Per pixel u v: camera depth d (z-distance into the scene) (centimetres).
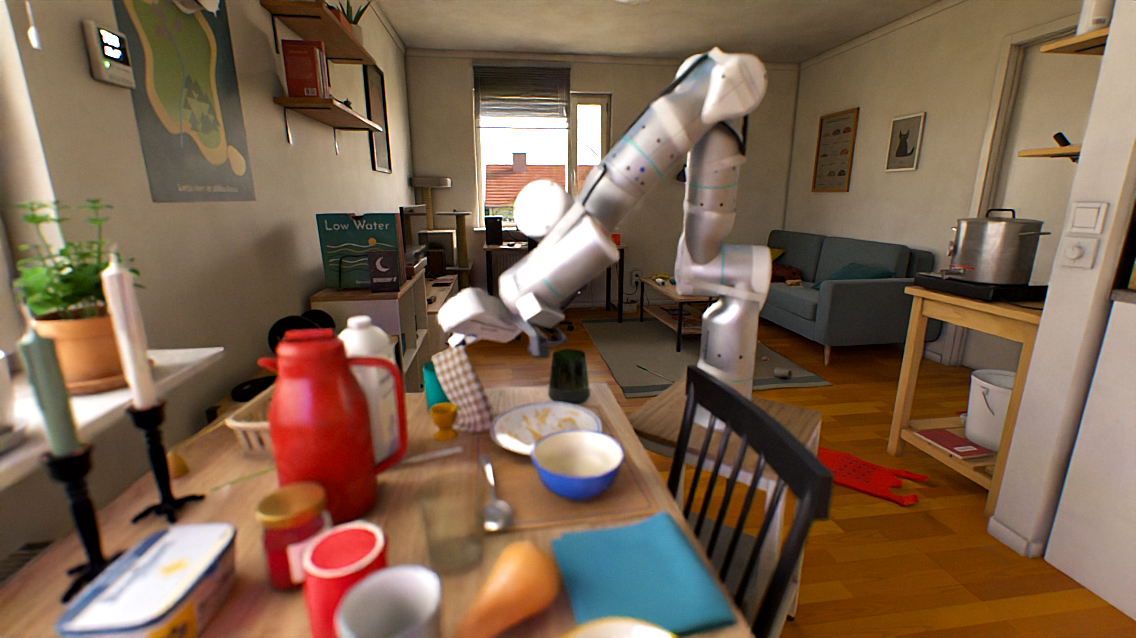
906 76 364.6
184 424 122.2
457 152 464.5
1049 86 277.7
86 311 80.7
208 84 137.4
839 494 192.9
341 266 205.4
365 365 63.4
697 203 100.7
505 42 420.4
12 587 53.7
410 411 97.5
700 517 89.8
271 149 174.5
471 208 478.5
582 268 77.5
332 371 60.7
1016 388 166.7
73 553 58.8
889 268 347.6
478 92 451.3
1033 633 131.5
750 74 81.7
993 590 145.9
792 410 123.1
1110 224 134.5
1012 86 294.7
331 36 203.1
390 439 77.9
